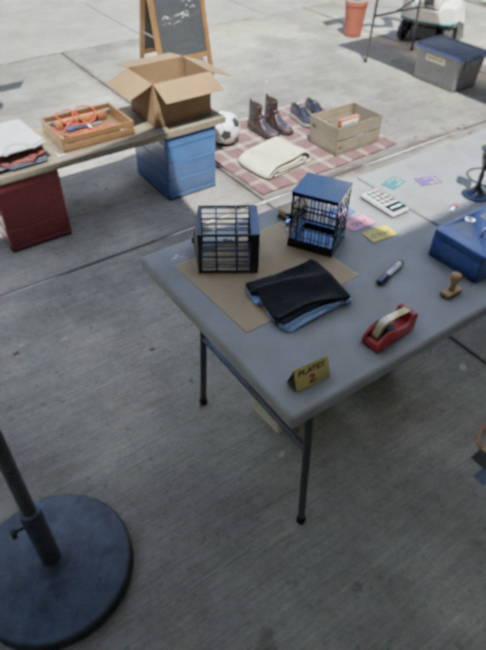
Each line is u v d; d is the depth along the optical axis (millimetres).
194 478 2008
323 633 1640
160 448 2099
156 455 2077
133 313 2644
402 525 1887
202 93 3006
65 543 1750
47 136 3031
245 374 1405
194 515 1905
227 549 1820
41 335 2530
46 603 1631
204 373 2115
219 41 5594
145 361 2421
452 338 2551
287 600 1707
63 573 1685
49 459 2059
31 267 2893
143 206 3334
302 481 1734
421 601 1709
